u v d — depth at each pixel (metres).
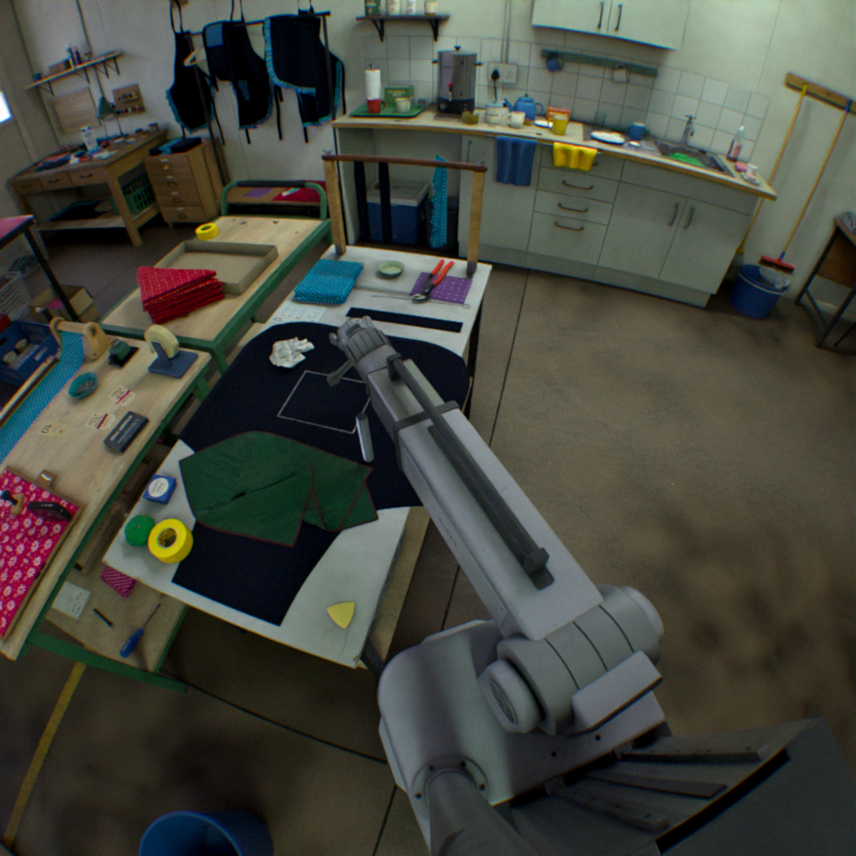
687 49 1.814
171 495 0.893
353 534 0.851
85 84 2.706
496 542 0.470
